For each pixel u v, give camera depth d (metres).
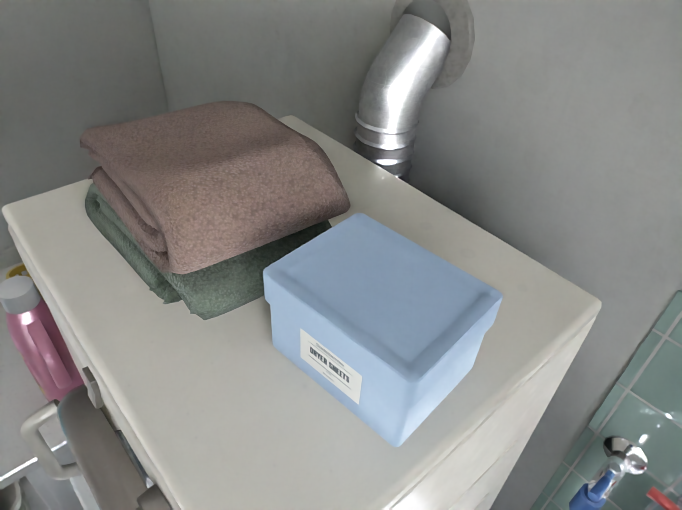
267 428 0.358
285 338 0.386
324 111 0.865
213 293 0.412
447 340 0.317
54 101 1.190
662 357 0.570
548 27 0.522
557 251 0.624
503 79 0.586
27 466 0.924
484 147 0.644
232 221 0.385
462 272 0.366
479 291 0.353
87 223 0.524
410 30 0.601
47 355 0.882
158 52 1.286
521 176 0.620
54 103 1.192
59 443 0.954
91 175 0.461
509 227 0.665
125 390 0.376
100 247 0.496
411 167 0.703
